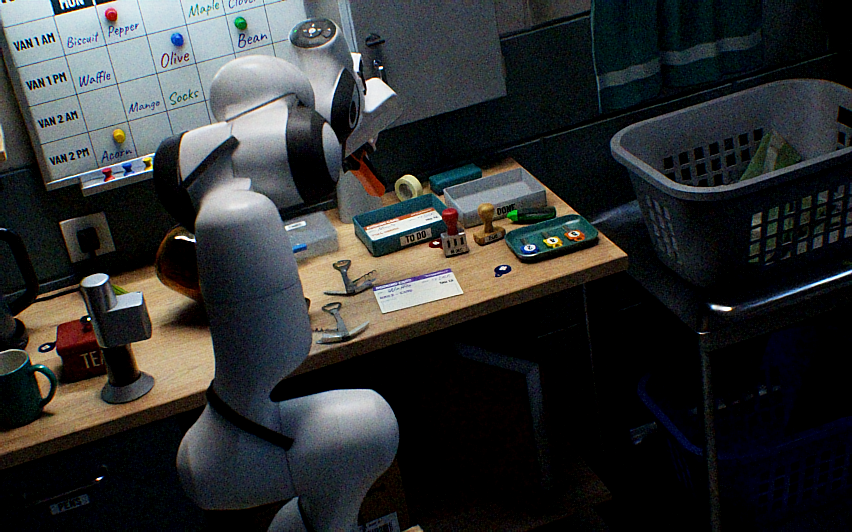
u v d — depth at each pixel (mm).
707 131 2509
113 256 2411
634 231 2591
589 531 2891
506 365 2460
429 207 2427
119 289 2269
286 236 1403
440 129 2528
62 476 2005
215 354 1418
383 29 2324
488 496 2610
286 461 1416
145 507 2076
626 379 2932
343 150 2014
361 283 2217
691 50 2482
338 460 1421
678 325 2245
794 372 2808
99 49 2236
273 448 1415
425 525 2562
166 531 2107
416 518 2586
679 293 2348
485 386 2475
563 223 2277
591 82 2597
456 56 2392
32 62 2208
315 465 1420
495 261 2208
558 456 2690
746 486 2495
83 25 2211
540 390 2471
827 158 2201
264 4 2299
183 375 2040
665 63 2484
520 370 2436
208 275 1378
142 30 2247
